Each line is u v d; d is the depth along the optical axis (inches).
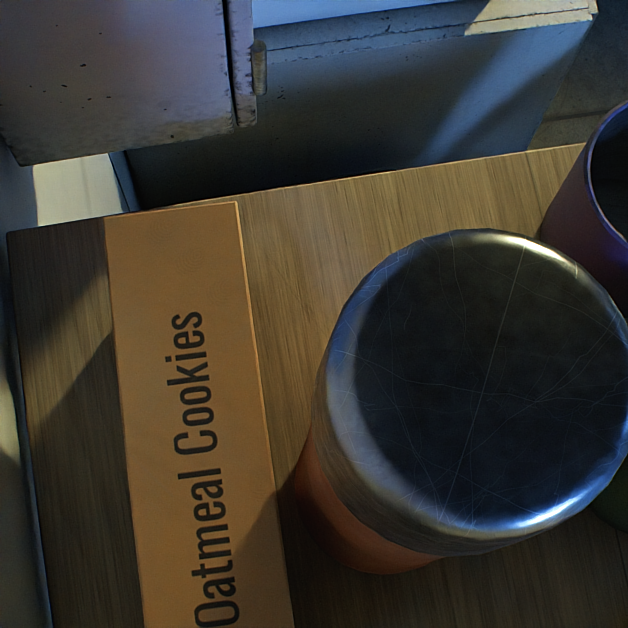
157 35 20.12
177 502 16.21
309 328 21.43
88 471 20.56
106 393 20.96
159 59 21.01
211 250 17.23
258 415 16.58
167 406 16.57
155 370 16.70
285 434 20.88
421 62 55.06
